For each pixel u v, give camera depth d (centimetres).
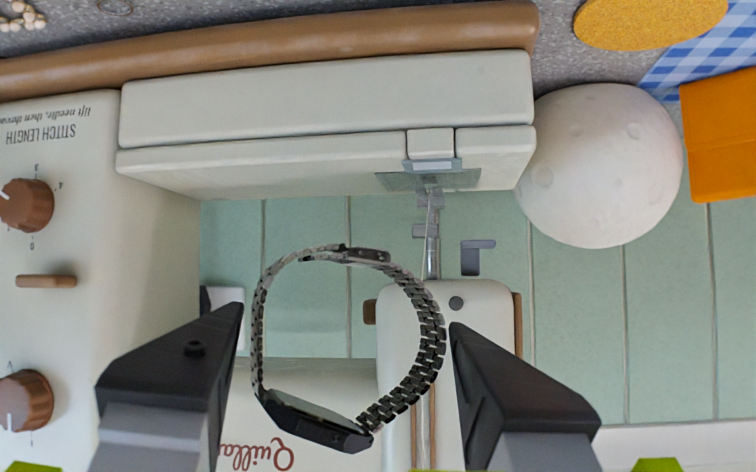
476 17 27.5
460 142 28.5
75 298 30.7
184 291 39.7
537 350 57.1
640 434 54.4
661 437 54.1
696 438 53.5
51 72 31.0
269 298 61.8
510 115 28.3
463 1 29.3
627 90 40.1
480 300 28.5
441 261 59.6
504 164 31.1
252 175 33.1
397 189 38.2
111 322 30.9
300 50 29.2
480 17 27.5
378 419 17.7
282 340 61.1
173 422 11.3
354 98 29.5
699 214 56.2
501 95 28.4
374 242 60.8
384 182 35.6
